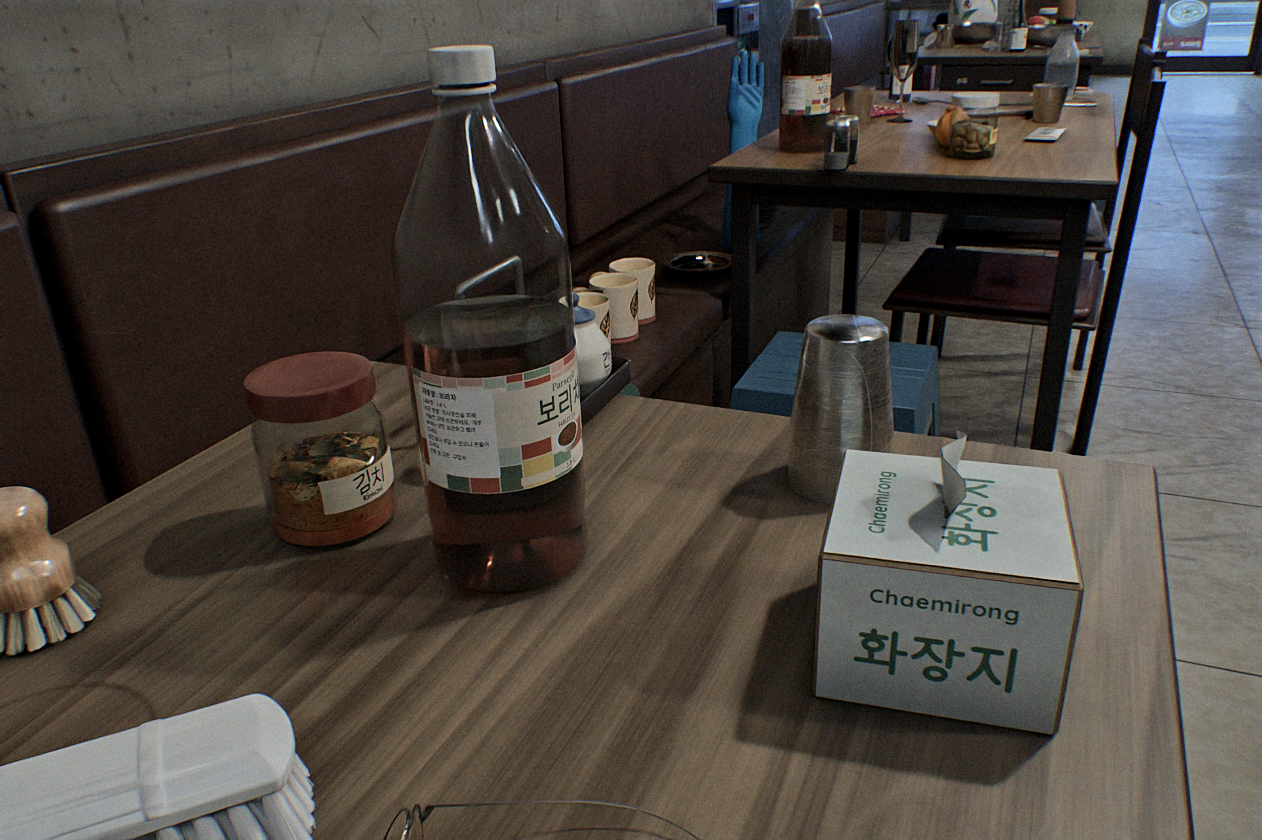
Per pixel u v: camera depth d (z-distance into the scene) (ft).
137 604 1.958
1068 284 5.603
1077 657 1.700
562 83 6.454
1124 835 1.354
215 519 2.259
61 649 1.833
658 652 1.757
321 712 1.647
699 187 9.462
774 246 7.699
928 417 5.196
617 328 5.760
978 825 1.380
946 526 1.558
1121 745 1.508
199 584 2.015
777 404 4.872
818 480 2.204
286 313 4.321
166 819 1.293
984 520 1.584
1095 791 1.427
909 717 1.582
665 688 1.668
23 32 3.383
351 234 4.654
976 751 1.508
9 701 1.703
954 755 1.502
